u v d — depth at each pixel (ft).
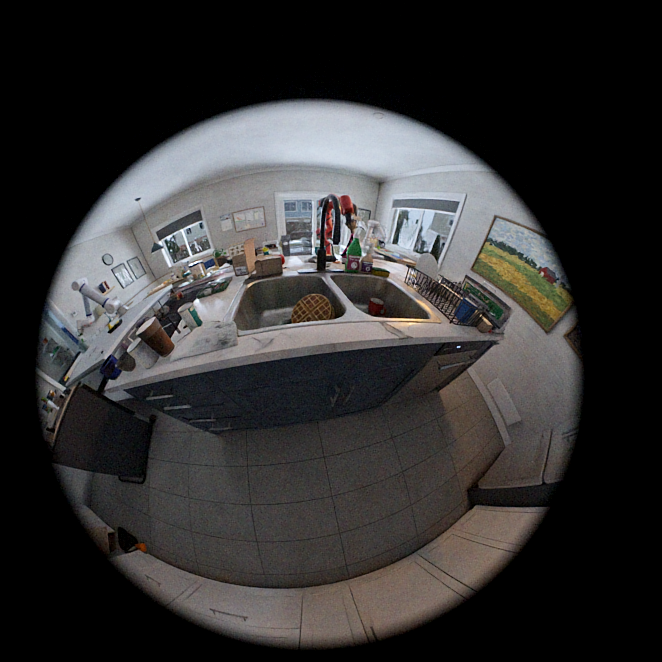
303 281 2.060
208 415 2.018
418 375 2.136
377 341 1.091
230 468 2.854
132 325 2.180
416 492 2.370
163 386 1.151
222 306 1.455
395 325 1.197
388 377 2.005
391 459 2.971
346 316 1.231
